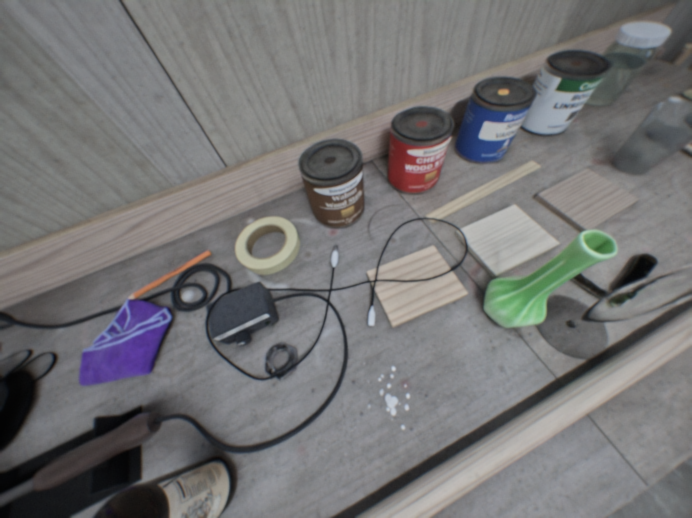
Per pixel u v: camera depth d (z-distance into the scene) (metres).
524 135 0.561
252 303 0.360
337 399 0.329
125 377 0.359
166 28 0.292
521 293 0.301
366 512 0.258
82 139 0.337
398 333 0.365
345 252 0.448
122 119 0.339
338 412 0.321
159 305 0.431
